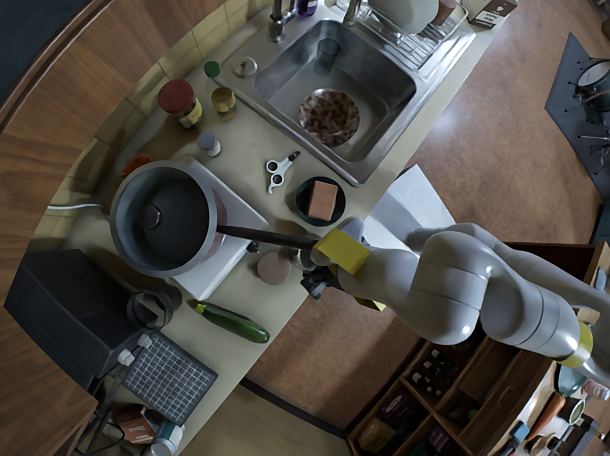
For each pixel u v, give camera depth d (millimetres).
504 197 1798
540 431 760
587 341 207
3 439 88
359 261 330
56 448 119
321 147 661
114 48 101
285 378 1550
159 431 524
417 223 910
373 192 685
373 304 369
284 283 651
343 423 1613
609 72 1569
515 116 1830
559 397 765
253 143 637
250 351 639
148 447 573
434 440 1093
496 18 693
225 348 629
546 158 1892
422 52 715
